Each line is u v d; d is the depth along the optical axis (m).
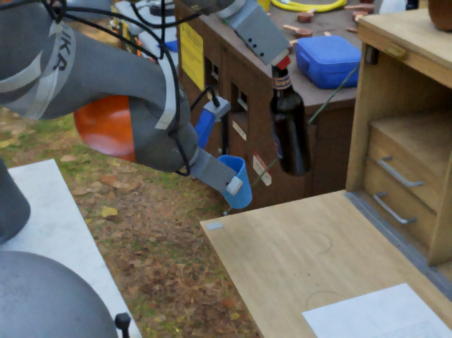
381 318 0.958
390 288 1.021
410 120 1.215
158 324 1.908
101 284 1.057
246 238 1.152
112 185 2.668
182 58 2.412
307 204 1.254
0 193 1.161
